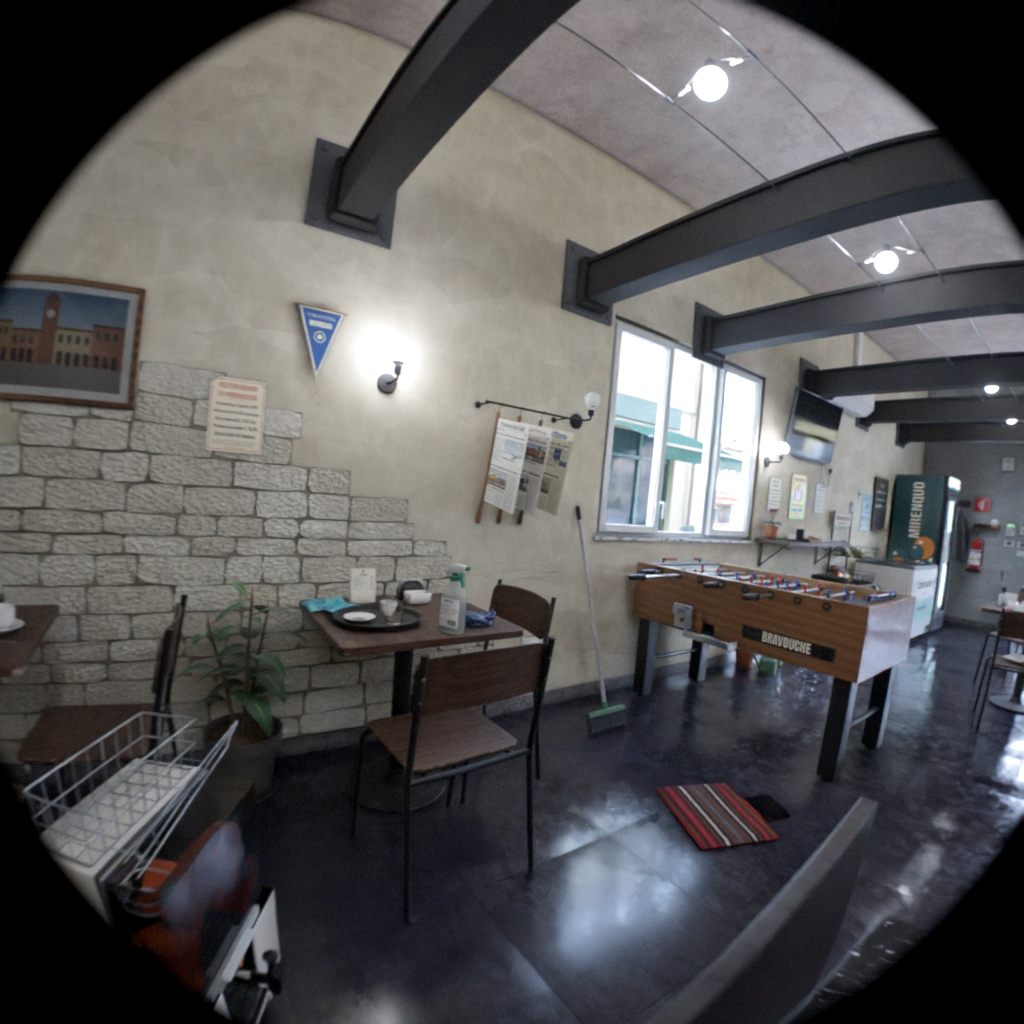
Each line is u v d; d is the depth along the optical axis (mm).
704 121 2486
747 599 2360
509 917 1390
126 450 1722
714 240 2103
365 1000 1054
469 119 2352
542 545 2892
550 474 2573
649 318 3216
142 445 1747
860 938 1274
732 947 443
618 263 2591
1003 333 4437
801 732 2824
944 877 1496
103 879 669
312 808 1816
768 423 4162
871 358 5396
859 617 2152
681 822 1909
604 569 3202
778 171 2815
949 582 6527
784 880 1581
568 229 2775
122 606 1754
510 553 2768
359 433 2230
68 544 1631
